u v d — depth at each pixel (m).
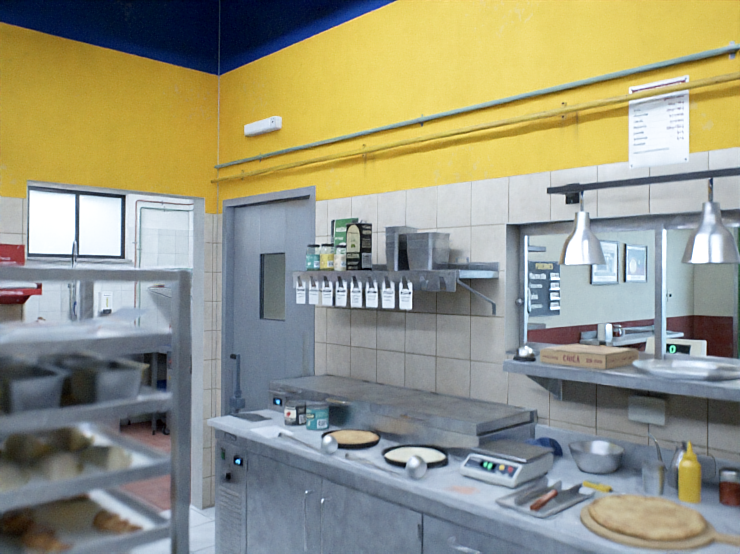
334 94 3.581
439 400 2.804
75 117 3.812
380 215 3.303
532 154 2.669
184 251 7.380
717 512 1.860
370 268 3.139
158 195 4.258
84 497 1.277
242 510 2.916
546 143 2.622
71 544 1.042
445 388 2.984
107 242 6.874
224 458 3.027
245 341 4.288
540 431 2.578
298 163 3.715
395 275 2.840
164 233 7.214
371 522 2.313
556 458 2.420
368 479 2.323
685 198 2.225
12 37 3.578
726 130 2.136
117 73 3.984
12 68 3.579
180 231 7.346
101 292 6.638
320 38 3.675
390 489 2.243
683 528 1.660
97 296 6.706
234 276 4.394
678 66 2.250
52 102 3.723
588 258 2.280
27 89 3.632
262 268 4.197
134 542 1.067
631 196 2.362
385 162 3.287
